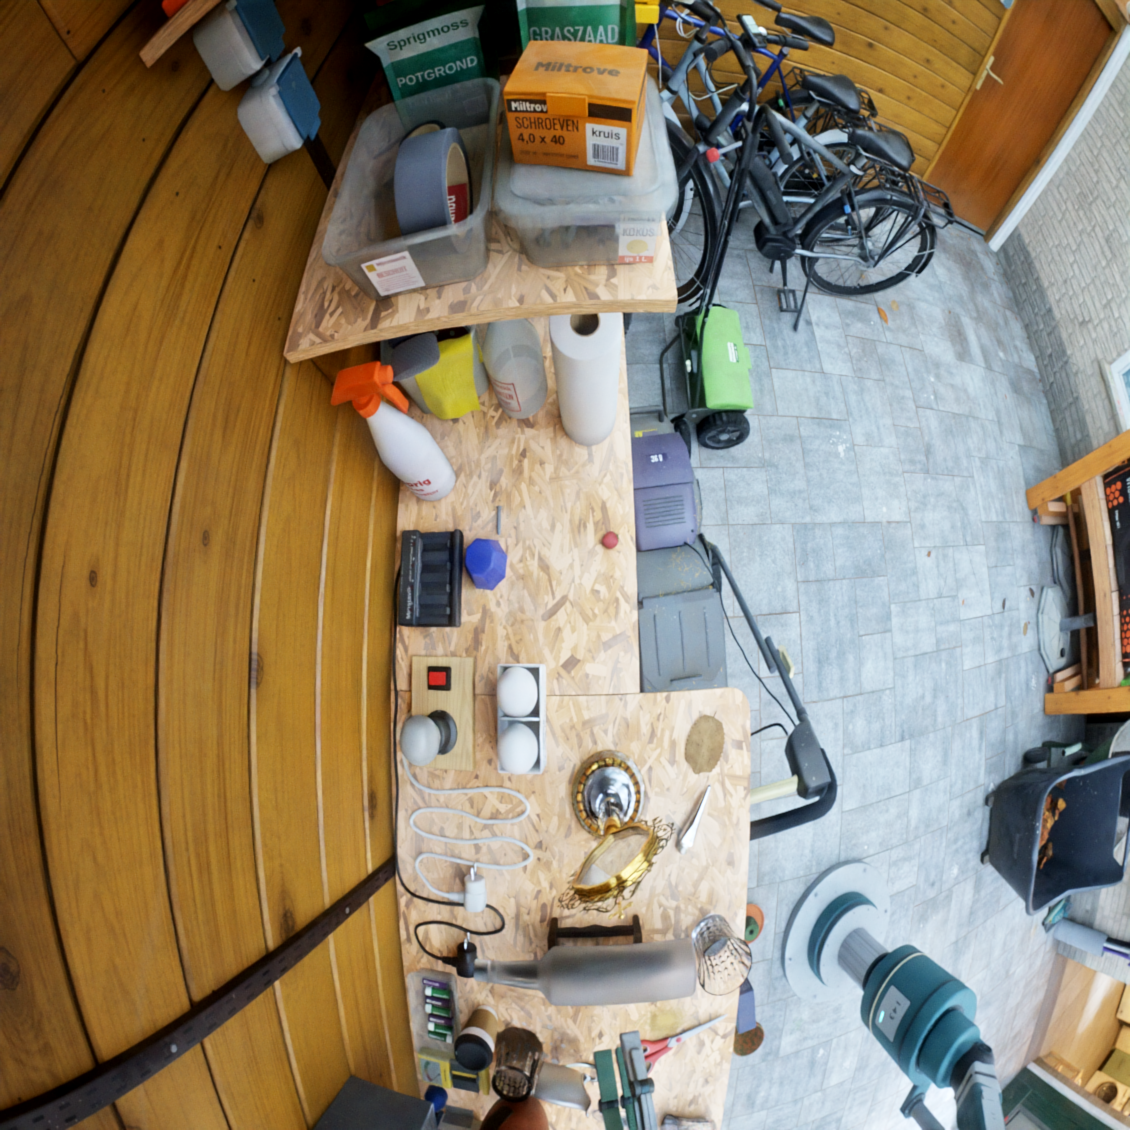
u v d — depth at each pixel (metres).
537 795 0.653
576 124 0.283
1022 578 1.486
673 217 1.624
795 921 1.328
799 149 1.338
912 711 1.466
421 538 0.722
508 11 0.383
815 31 0.960
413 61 0.354
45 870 0.101
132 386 0.219
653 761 0.650
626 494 0.726
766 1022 1.284
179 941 0.213
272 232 0.377
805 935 1.309
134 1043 0.116
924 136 1.457
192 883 0.246
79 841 0.138
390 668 0.727
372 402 0.497
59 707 0.145
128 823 0.191
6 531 0.106
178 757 0.262
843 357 1.768
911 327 1.777
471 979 0.600
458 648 0.703
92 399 0.179
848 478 1.667
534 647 0.694
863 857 1.380
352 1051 0.415
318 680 0.509
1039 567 1.479
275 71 0.269
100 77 0.095
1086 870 0.683
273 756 0.400
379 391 0.477
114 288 0.182
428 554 0.711
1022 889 0.886
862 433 1.696
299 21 0.313
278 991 0.319
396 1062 0.523
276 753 0.406
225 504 0.347
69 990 0.080
